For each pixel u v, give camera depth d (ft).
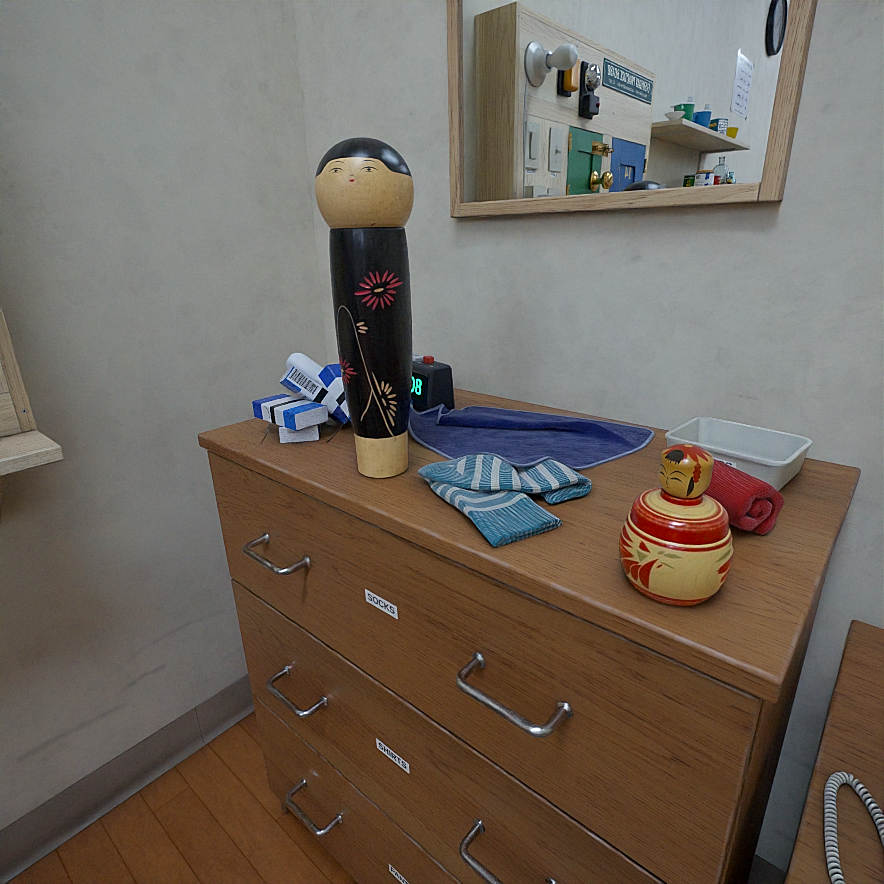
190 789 3.827
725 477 1.696
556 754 1.677
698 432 2.347
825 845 1.381
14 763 3.230
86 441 3.162
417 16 2.970
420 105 3.115
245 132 3.480
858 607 2.367
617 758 1.520
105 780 3.663
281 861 3.370
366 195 1.739
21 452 2.324
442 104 3.020
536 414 2.845
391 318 1.918
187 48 3.132
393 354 1.964
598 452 2.337
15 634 3.094
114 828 3.582
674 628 1.299
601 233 2.645
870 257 2.022
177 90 3.139
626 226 2.559
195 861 3.380
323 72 3.526
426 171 3.214
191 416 3.600
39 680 3.239
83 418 3.126
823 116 1.998
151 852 3.435
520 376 3.181
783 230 2.171
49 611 3.202
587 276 2.750
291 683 2.839
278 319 3.935
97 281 3.037
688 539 1.294
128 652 3.612
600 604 1.394
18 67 2.607
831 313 2.144
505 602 1.639
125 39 2.902
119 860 3.395
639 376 2.718
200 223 3.388
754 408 2.417
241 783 3.861
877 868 1.343
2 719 3.134
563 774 1.682
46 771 3.377
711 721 1.296
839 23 1.904
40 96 2.690
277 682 2.958
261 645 2.961
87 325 3.045
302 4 3.482
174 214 3.264
